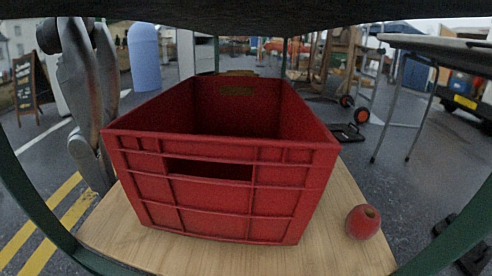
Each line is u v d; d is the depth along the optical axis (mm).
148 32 2061
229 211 240
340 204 345
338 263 226
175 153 200
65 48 255
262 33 1121
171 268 232
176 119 436
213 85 543
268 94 536
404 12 174
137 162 219
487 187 64
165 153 200
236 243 281
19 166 148
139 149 201
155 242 273
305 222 227
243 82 528
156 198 250
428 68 3950
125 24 6823
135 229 291
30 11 123
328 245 261
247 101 555
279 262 245
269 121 578
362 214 250
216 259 253
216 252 265
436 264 100
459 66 417
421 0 111
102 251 235
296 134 327
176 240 281
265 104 553
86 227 271
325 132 194
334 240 268
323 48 1745
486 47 139
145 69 2254
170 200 247
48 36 225
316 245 265
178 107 443
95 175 418
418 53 594
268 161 187
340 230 286
